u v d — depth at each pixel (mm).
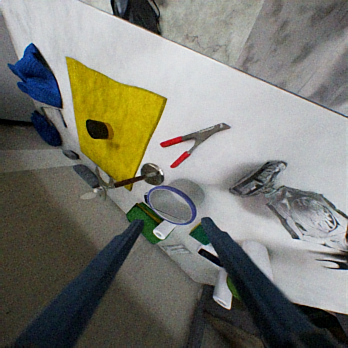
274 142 145
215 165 201
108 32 201
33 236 360
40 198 448
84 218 464
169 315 363
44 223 396
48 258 339
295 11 142
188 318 378
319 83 155
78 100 341
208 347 349
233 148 173
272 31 157
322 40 141
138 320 327
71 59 278
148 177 289
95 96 292
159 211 240
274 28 155
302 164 139
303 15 140
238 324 300
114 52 211
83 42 241
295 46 153
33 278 301
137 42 182
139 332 312
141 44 180
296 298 230
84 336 272
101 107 298
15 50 435
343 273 166
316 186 141
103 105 290
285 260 207
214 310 367
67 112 425
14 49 464
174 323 355
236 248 72
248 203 198
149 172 292
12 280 285
